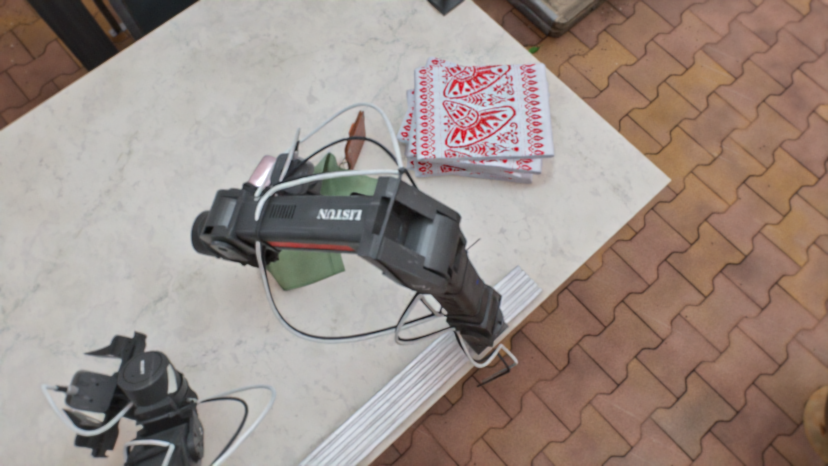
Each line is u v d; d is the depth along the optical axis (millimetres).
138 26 1724
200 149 1078
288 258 992
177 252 1014
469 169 1038
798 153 1945
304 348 963
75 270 1001
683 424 1665
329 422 926
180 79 1125
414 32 1165
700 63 2055
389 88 1123
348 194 1016
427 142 978
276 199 648
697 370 1714
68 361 952
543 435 1651
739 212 1875
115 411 782
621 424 1663
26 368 948
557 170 1071
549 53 2062
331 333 971
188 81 1124
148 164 1067
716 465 1630
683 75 2038
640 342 1738
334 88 1122
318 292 993
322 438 918
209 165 1067
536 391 1690
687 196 1891
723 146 1951
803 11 2131
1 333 966
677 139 1957
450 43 1158
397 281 613
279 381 946
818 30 2105
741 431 1660
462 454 1633
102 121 1094
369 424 910
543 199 1052
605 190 1059
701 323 1758
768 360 1725
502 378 1701
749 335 1748
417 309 986
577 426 1660
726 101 2006
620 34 2091
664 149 1945
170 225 1029
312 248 637
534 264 1013
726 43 2083
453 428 1655
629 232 1849
